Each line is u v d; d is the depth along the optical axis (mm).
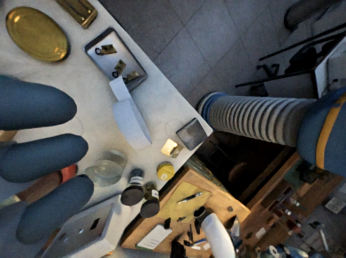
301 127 448
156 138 325
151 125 308
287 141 550
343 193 750
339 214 711
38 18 178
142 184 286
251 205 668
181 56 1083
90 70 230
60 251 221
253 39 1270
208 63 1189
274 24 1296
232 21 1134
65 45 197
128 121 164
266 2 1185
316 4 1073
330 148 394
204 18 1044
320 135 402
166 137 334
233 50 1234
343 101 348
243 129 770
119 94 232
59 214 51
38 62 204
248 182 1191
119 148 299
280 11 1269
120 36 214
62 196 54
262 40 1310
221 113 937
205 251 598
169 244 474
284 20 1314
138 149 201
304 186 783
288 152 724
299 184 771
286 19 1295
